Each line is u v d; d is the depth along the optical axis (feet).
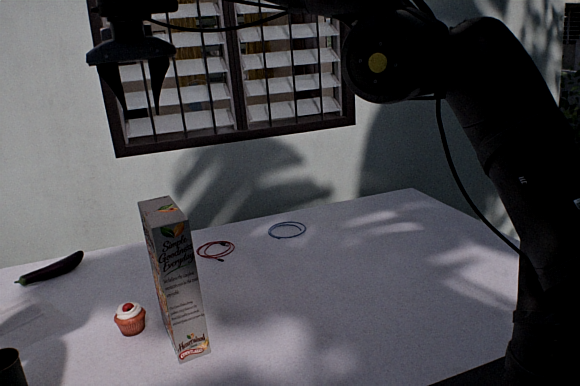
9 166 4.919
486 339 3.040
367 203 5.686
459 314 3.337
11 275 4.457
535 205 1.628
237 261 4.418
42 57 4.700
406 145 6.609
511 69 1.566
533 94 1.587
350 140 6.273
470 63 1.600
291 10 1.850
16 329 3.512
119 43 2.312
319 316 3.440
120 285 4.135
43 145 4.984
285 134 5.920
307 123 5.977
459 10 6.210
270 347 3.135
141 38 2.342
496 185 1.792
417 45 1.504
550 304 1.880
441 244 4.449
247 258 4.463
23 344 3.313
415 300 3.554
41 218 5.218
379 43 1.504
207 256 4.567
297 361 2.979
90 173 5.258
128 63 17.689
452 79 1.652
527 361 1.954
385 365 2.881
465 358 2.881
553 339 1.833
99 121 5.115
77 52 4.811
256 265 4.307
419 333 3.162
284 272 4.134
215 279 4.109
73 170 5.182
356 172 6.467
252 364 2.983
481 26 1.587
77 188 5.259
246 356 3.064
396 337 3.139
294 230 5.038
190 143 5.541
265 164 5.957
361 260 4.247
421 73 1.545
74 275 4.386
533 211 1.635
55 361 3.114
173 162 5.544
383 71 1.536
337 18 1.818
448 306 3.445
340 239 4.723
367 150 6.415
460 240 4.503
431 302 3.513
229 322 3.455
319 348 3.087
